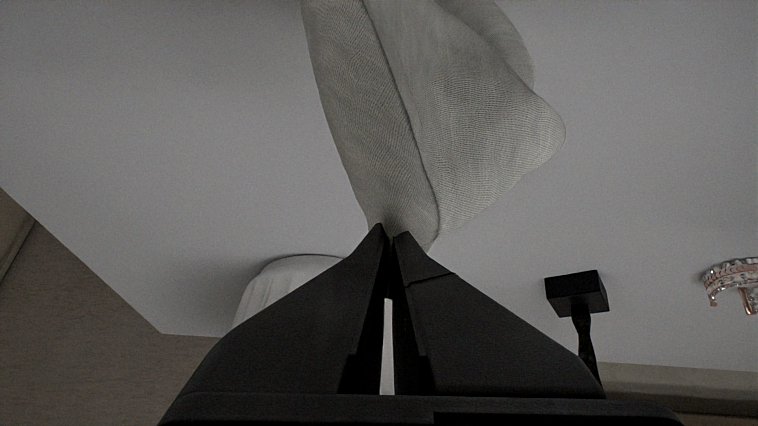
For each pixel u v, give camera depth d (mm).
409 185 124
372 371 95
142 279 574
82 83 327
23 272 1139
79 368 1005
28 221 1198
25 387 989
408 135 127
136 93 331
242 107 333
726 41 265
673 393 813
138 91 329
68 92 335
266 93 321
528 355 66
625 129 323
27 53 310
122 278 576
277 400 56
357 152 130
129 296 618
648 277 479
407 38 144
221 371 62
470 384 60
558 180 370
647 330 580
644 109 308
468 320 76
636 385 823
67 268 1139
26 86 333
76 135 371
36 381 994
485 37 198
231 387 59
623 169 355
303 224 449
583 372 63
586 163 352
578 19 261
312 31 142
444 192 131
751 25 257
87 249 522
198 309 636
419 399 57
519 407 55
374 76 127
